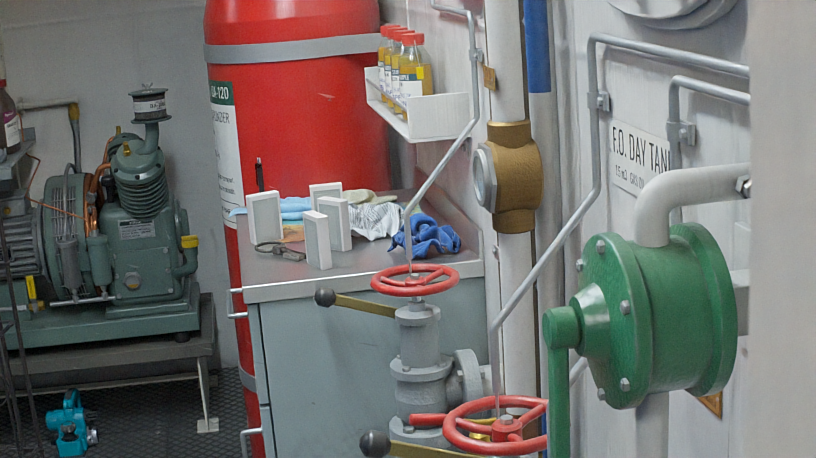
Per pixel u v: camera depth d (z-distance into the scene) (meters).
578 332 0.793
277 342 1.839
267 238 2.062
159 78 3.651
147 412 3.557
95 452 3.269
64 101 3.571
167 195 3.335
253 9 2.354
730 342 0.760
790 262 0.199
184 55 3.648
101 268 3.199
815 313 0.191
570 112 1.296
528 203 1.269
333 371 1.867
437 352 1.755
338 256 1.942
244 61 2.382
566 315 0.796
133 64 3.626
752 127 0.209
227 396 3.655
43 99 3.601
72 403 3.278
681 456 1.049
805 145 0.189
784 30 0.191
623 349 0.767
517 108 1.258
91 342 3.450
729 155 0.878
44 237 3.230
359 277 1.831
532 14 1.271
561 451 0.819
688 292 0.765
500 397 1.251
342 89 2.417
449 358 1.784
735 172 0.792
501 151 1.256
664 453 0.834
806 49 0.184
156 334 3.371
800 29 0.185
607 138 1.176
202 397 3.346
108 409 3.597
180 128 3.702
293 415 1.874
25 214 3.328
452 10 1.808
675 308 0.761
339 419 1.889
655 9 0.923
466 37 1.805
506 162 1.249
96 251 3.185
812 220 0.189
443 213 2.145
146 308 3.366
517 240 1.293
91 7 3.558
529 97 1.306
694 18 0.880
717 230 0.919
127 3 3.575
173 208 3.393
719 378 0.777
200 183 3.756
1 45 3.434
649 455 0.832
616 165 1.151
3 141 3.184
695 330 0.763
